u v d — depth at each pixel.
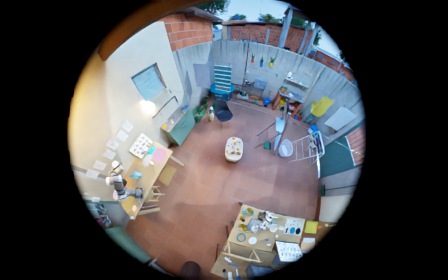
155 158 1.508
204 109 3.126
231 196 1.829
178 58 1.664
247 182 1.978
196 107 3.227
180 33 1.352
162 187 1.945
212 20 1.806
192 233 1.373
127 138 1.270
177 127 2.096
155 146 1.642
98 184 0.784
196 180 2.060
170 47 1.365
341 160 1.193
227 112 2.622
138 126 1.437
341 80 1.311
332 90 1.712
